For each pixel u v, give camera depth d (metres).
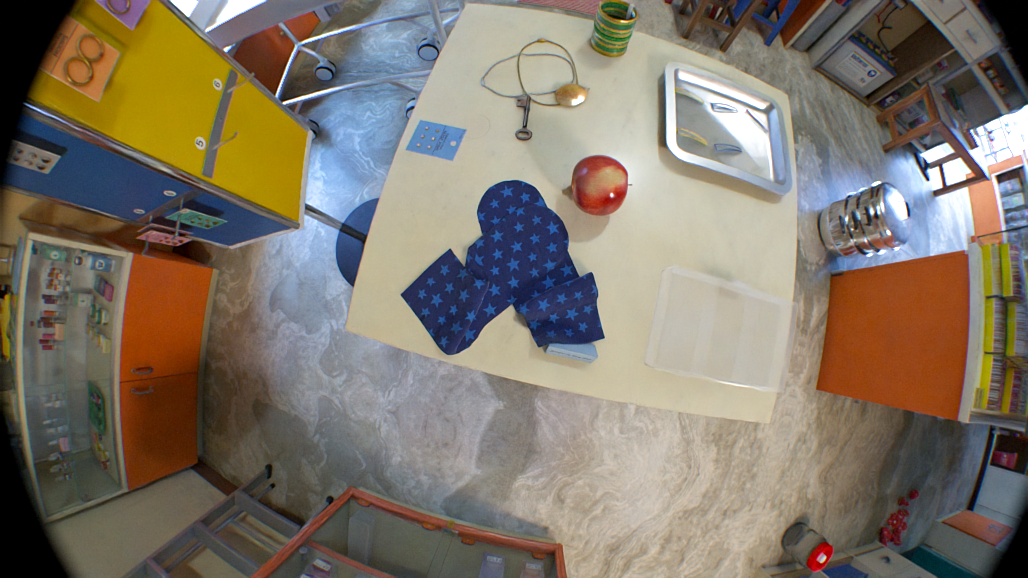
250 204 0.397
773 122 0.402
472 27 0.426
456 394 1.123
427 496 1.089
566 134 0.408
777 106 0.395
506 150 0.406
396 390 1.123
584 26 0.426
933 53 0.636
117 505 0.487
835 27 0.986
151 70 0.172
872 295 0.892
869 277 0.919
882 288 0.841
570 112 0.411
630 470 1.100
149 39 0.152
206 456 1.079
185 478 0.892
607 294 0.391
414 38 1.253
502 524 1.081
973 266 0.429
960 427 1.071
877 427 1.096
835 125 1.237
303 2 0.474
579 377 0.383
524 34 0.424
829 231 1.092
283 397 1.115
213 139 0.304
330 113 1.219
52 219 0.379
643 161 0.405
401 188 0.401
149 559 0.363
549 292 0.372
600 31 0.378
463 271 0.385
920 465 1.061
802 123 1.230
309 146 0.567
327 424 1.108
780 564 1.041
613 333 0.387
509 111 0.411
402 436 1.109
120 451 0.566
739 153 0.407
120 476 0.542
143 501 0.607
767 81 1.248
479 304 0.379
